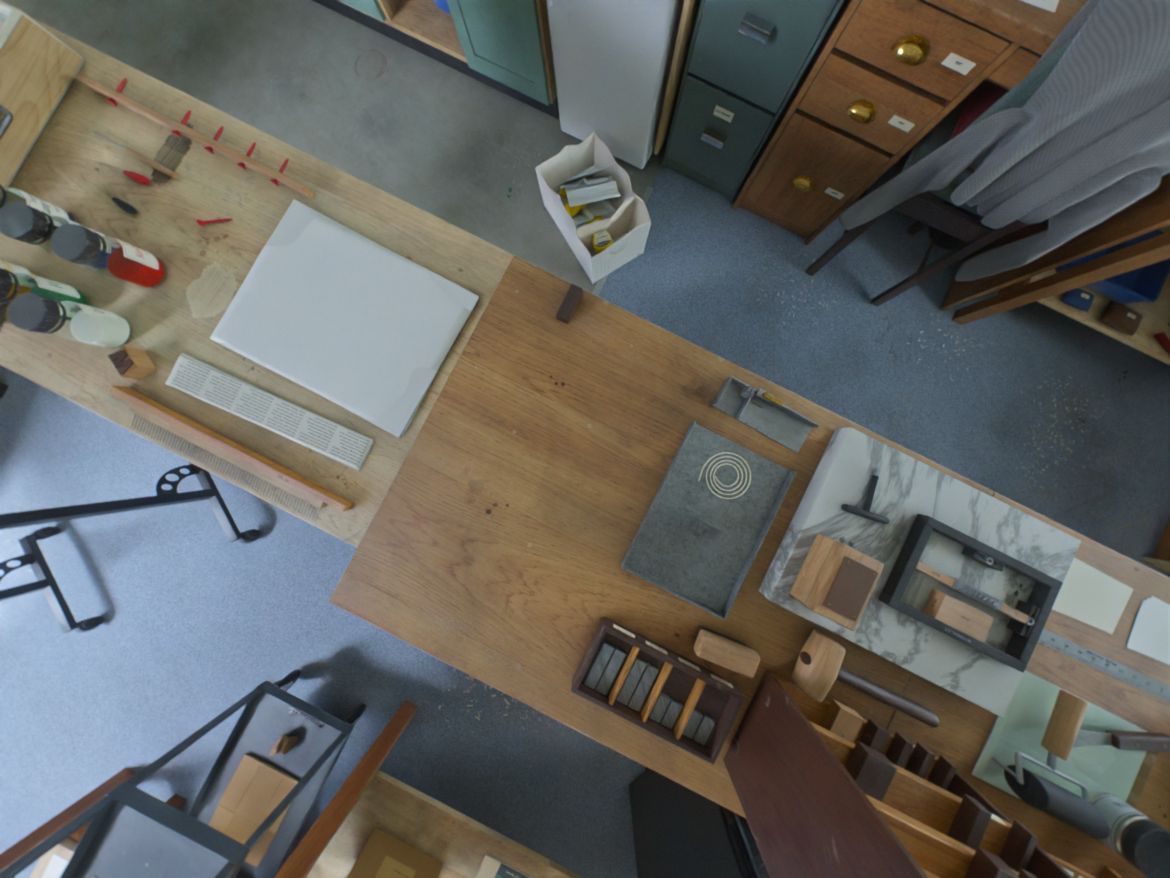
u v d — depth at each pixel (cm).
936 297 138.5
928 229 139.7
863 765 35.4
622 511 47.2
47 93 50.3
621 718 46.0
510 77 127.0
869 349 137.5
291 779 115.6
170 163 51.3
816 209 122.7
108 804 79.4
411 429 49.6
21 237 42.8
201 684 131.1
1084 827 39.7
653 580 46.4
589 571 46.8
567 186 120.3
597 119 124.2
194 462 49.3
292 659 131.6
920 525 43.2
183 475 121.3
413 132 141.0
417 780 129.7
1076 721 42.9
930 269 114.7
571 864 128.5
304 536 133.6
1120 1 54.3
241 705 109.1
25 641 131.6
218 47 142.4
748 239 139.4
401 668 131.5
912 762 44.2
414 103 141.6
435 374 49.7
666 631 46.5
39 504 133.9
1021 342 137.8
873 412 136.4
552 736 130.6
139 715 130.5
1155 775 45.8
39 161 51.2
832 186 112.6
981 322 138.1
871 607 43.8
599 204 131.9
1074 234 78.7
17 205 42.8
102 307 50.3
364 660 131.6
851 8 75.1
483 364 48.0
